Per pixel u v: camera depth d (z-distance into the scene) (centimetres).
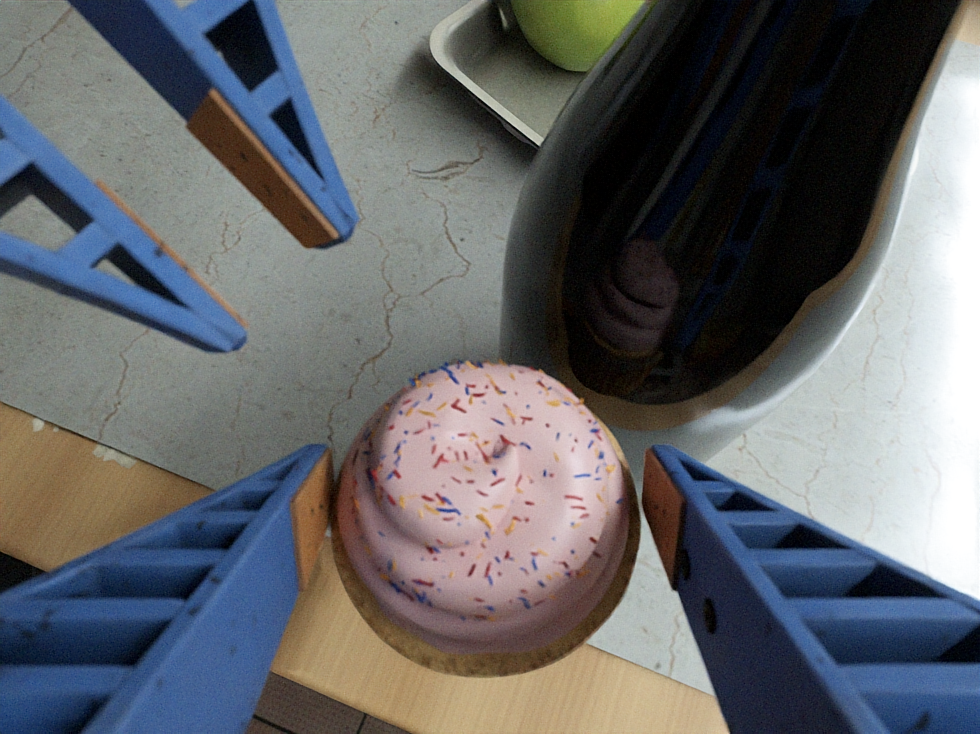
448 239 31.5
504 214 32.1
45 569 25.8
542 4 30.8
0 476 26.9
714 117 9.9
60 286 8.3
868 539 26.8
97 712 6.4
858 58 8.7
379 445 11.4
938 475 27.9
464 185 32.7
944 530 27.0
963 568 26.4
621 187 11.6
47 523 26.2
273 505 10.4
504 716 24.1
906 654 7.8
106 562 8.7
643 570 26.1
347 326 29.7
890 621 7.6
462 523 10.7
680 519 10.9
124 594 8.8
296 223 10.5
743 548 9.1
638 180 11.3
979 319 30.7
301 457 12.5
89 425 27.6
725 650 9.0
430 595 10.9
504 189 32.7
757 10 8.7
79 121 33.5
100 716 6.0
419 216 32.0
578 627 12.3
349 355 29.1
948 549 26.7
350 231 10.2
